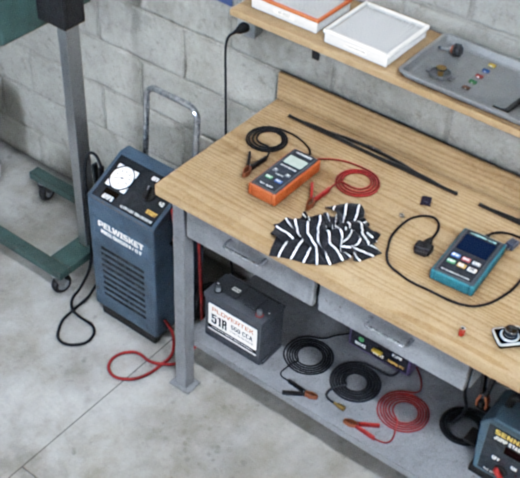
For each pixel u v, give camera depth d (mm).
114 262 3549
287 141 3116
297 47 3160
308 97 3207
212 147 3086
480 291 2664
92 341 3689
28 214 4199
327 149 3102
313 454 3356
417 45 2745
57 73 4027
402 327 2599
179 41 3482
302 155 3000
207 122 3615
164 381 3562
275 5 2806
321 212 2878
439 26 2793
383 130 3084
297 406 3242
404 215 2883
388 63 2664
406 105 3011
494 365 2472
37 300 3832
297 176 2927
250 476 3281
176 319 3334
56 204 4254
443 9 2760
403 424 3179
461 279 2642
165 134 3801
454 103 2544
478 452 2998
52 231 4126
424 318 2582
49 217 4190
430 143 2997
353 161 3062
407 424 3180
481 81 2619
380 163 3060
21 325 3733
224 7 3265
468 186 2994
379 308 2616
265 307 3263
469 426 3190
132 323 3714
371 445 3120
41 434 3371
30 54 4079
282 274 2851
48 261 3785
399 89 2995
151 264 3407
